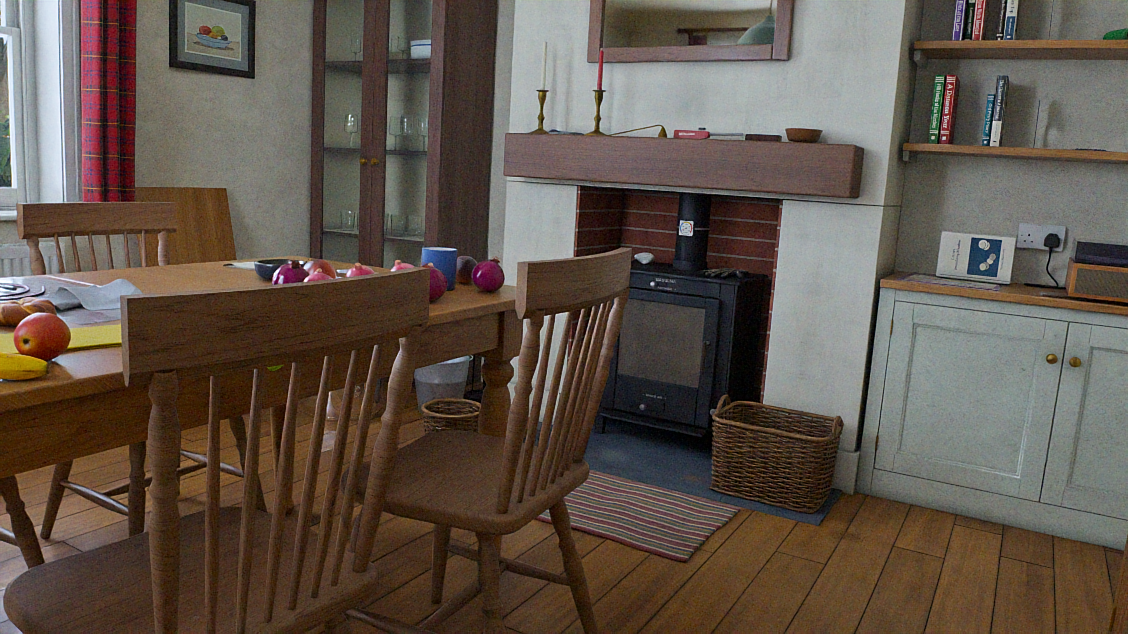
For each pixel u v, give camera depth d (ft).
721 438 9.033
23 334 3.457
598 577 7.134
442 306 5.651
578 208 10.791
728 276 10.164
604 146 9.941
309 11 12.846
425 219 12.144
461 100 12.130
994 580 7.425
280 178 12.816
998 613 6.825
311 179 13.215
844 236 9.141
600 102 10.152
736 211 11.070
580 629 6.287
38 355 3.495
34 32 9.861
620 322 5.474
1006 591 7.222
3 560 6.702
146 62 10.627
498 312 6.008
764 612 6.682
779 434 8.665
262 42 12.166
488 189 13.020
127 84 10.004
